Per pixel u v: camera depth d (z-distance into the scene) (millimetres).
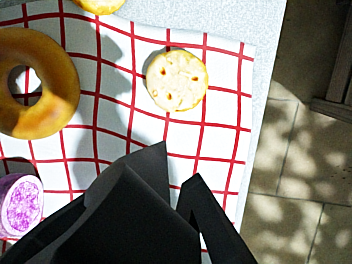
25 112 229
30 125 228
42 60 215
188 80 227
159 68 228
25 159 274
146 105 253
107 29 238
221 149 258
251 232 1252
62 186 279
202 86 230
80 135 264
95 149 267
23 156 273
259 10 228
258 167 1172
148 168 69
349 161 1140
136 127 259
